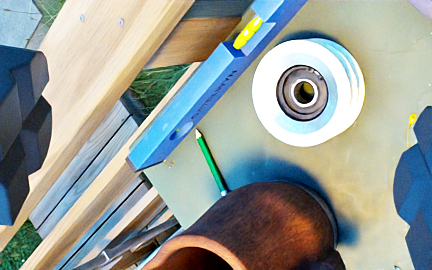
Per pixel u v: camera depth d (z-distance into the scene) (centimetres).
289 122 51.4
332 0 50.4
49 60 50.4
